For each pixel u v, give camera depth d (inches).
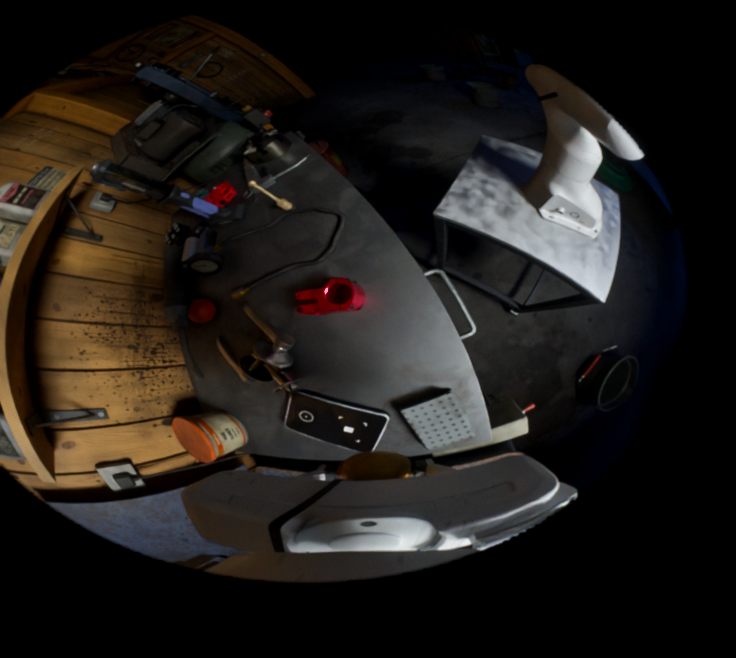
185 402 17.79
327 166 15.40
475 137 36.51
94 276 16.54
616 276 16.60
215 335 17.75
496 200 13.16
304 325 13.72
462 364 8.86
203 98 27.41
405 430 9.22
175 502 6.22
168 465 11.04
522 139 28.14
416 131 46.24
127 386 14.17
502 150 12.32
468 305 36.47
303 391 12.38
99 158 19.50
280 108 89.58
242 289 15.95
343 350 12.16
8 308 4.63
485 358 32.53
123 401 12.89
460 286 37.87
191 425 11.88
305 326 13.67
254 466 17.30
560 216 9.58
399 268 11.48
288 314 14.46
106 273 17.91
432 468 3.54
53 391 8.02
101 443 8.25
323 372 12.46
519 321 30.41
